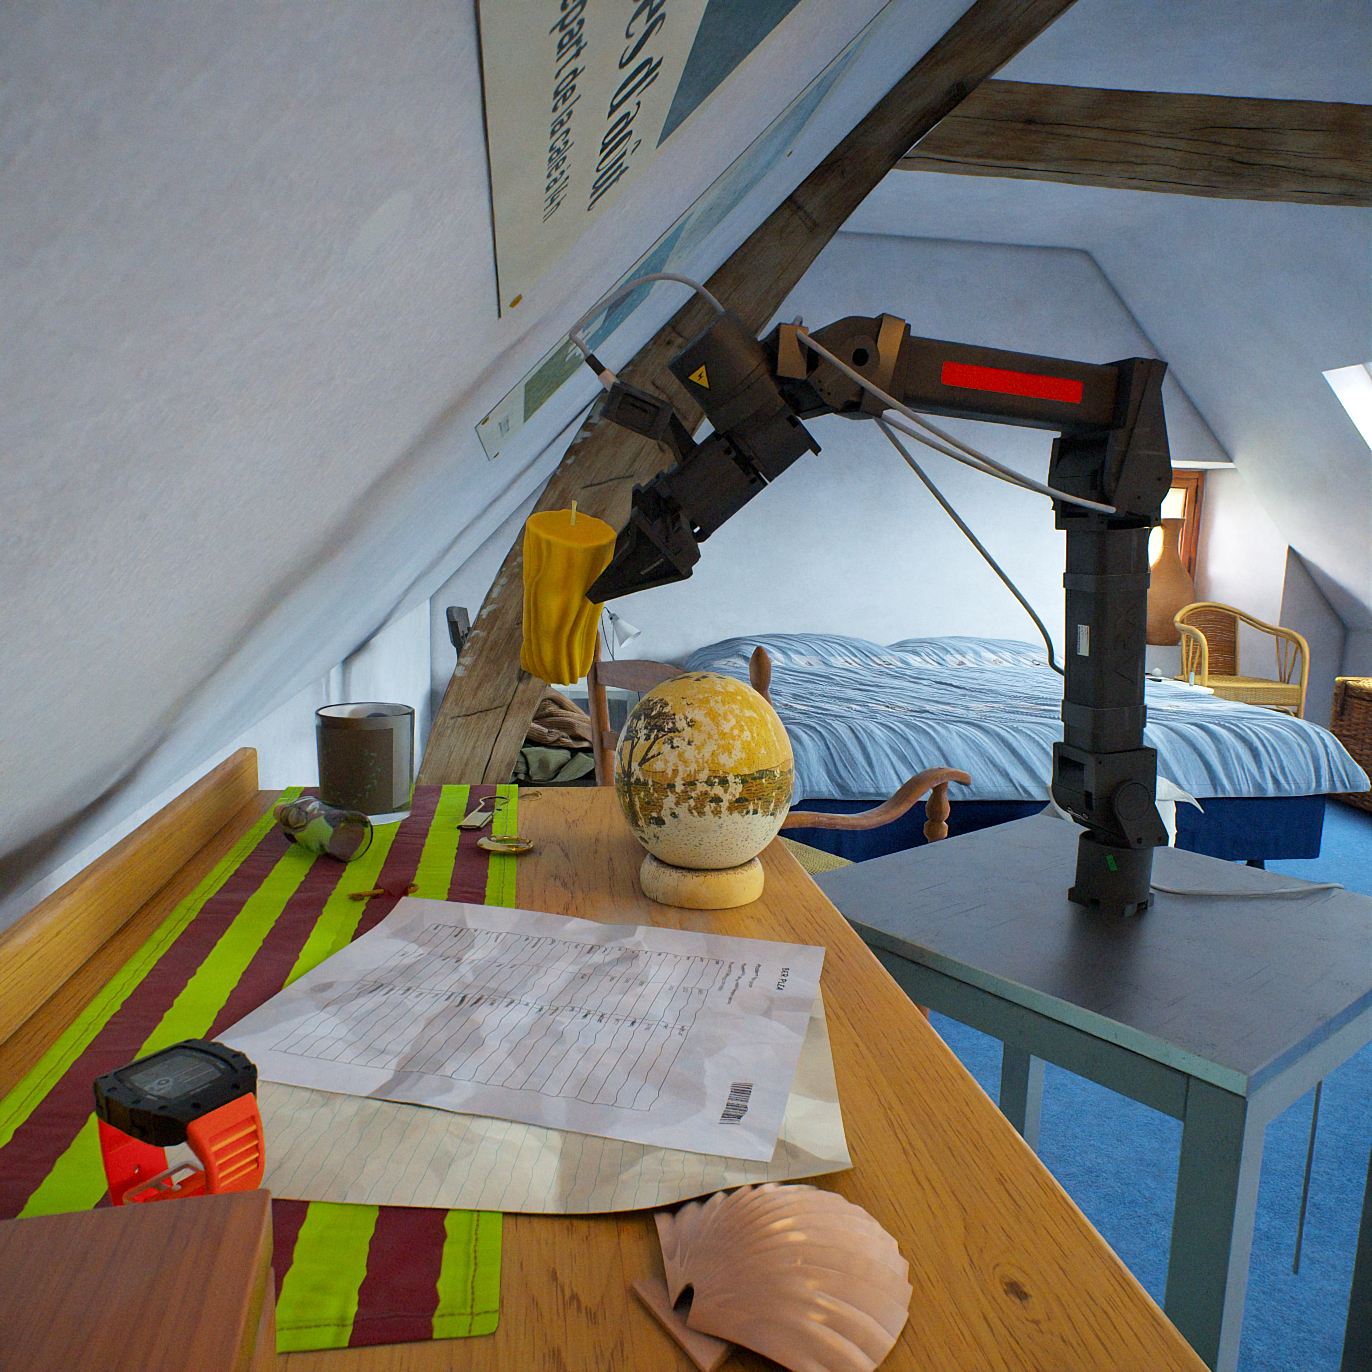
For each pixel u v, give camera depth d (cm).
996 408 79.7
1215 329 469.9
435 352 52.2
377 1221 38.2
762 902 72.4
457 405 72.8
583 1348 32.6
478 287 48.5
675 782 67.7
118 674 51.6
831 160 224.9
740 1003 56.5
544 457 273.6
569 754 275.5
